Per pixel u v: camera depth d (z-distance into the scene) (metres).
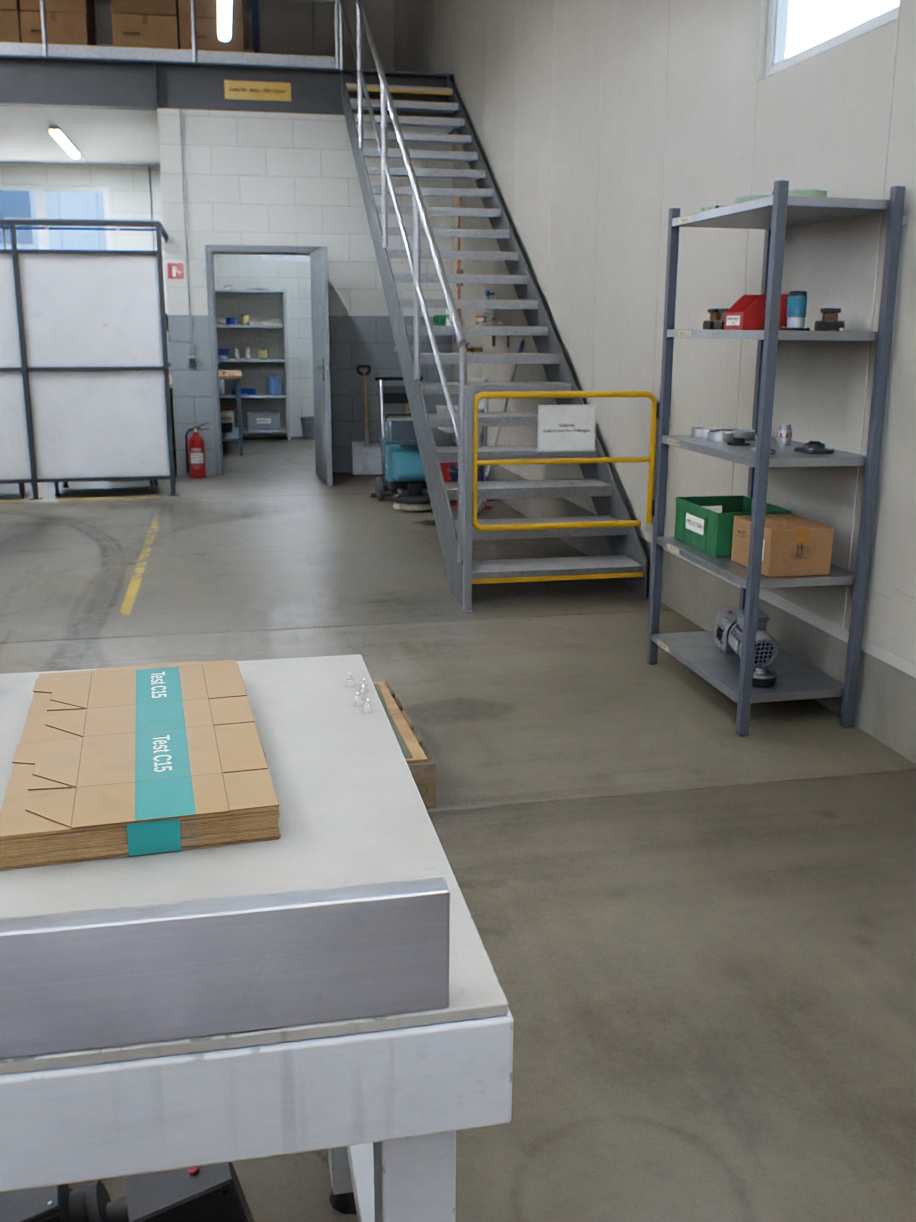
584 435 5.462
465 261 9.967
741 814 3.248
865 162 3.736
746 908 2.719
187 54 9.628
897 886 2.826
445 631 5.186
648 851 3.016
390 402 9.076
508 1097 0.854
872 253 3.726
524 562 5.869
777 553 3.795
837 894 2.786
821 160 4.010
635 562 5.885
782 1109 2.011
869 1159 1.885
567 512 7.296
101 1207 1.545
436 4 10.692
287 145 9.947
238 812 1.081
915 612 3.592
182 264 10.015
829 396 4.045
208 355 10.265
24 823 1.049
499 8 8.369
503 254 7.922
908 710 3.654
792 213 3.698
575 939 2.579
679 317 5.348
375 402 10.697
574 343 6.977
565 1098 2.041
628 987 2.390
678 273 5.333
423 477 8.461
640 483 5.969
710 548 4.182
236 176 9.924
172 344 10.174
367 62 13.302
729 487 4.903
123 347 8.929
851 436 3.915
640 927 2.632
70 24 9.779
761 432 3.598
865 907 2.723
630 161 5.874
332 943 0.795
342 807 1.177
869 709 3.885
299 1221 1.751
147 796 1.107
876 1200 1.794
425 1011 0.825
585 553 6.964
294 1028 0.805
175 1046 0.788
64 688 1.435
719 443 4.138
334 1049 0.811
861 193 3.770
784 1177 1.846
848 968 2.461
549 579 5.715
